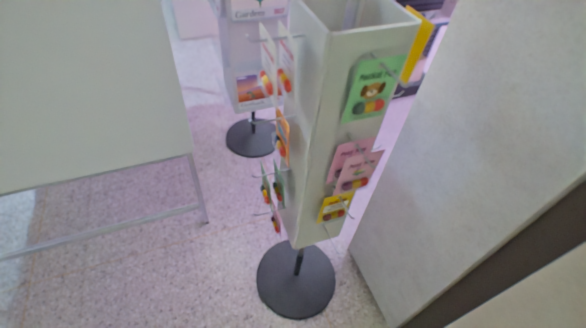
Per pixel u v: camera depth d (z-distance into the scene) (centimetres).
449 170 101.0
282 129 87.1
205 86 299.3
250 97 199.9
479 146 88.3
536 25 68.0
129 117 123.5
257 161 238.1
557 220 76.8
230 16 161.2
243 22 165.8
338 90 69.2
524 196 79.0
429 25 73.1
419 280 129.7
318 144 80.8
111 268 178.5
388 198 138.6
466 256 102.0
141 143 134.7
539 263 83.6
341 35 59.0
